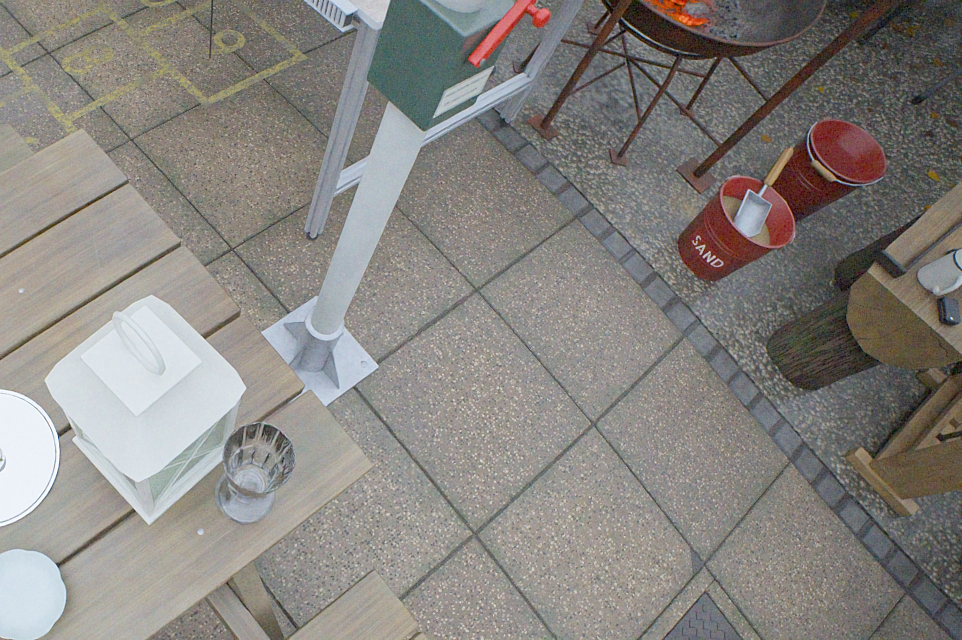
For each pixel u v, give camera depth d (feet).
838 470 5.659
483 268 6.063
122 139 6.313
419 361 5.746
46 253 3.132
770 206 5.607
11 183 3.248
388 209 3.542
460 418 5.611
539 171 6.492
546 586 5.228
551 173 6.474
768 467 5.627
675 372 5.861
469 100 2.740
